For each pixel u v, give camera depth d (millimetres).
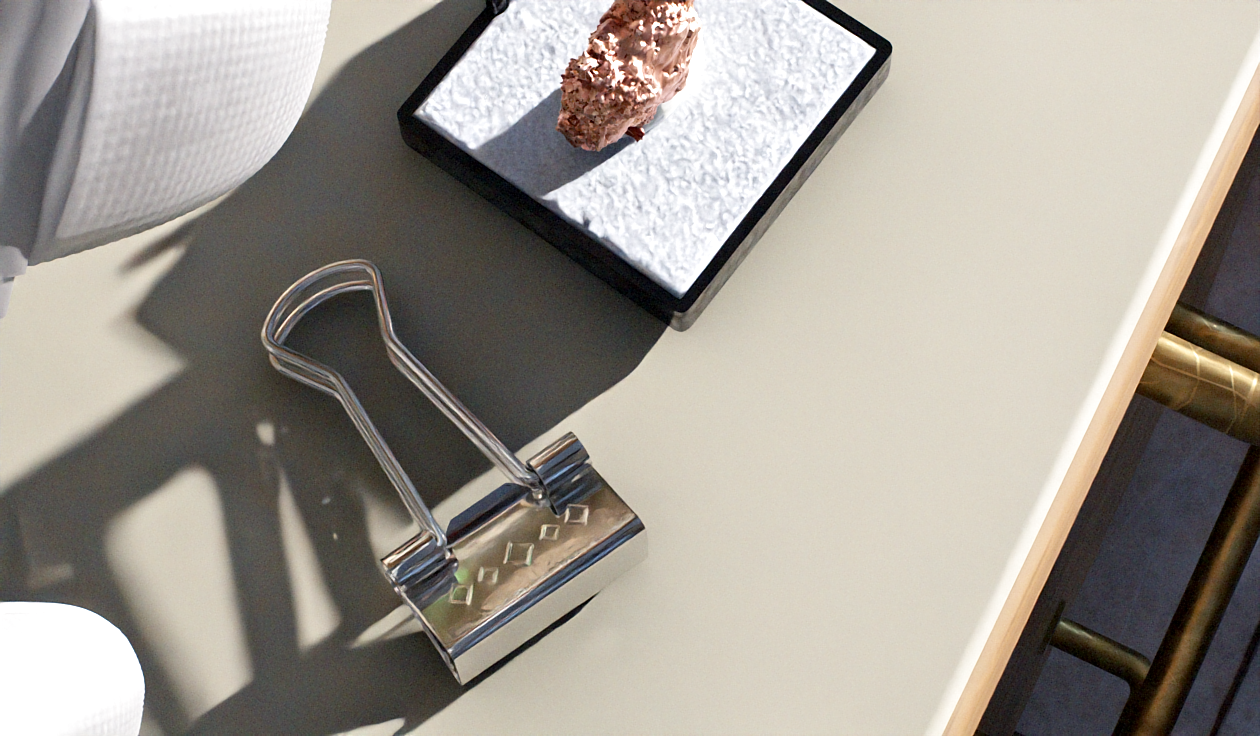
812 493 256
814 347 261
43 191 184
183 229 266
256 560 255
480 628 242
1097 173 266
